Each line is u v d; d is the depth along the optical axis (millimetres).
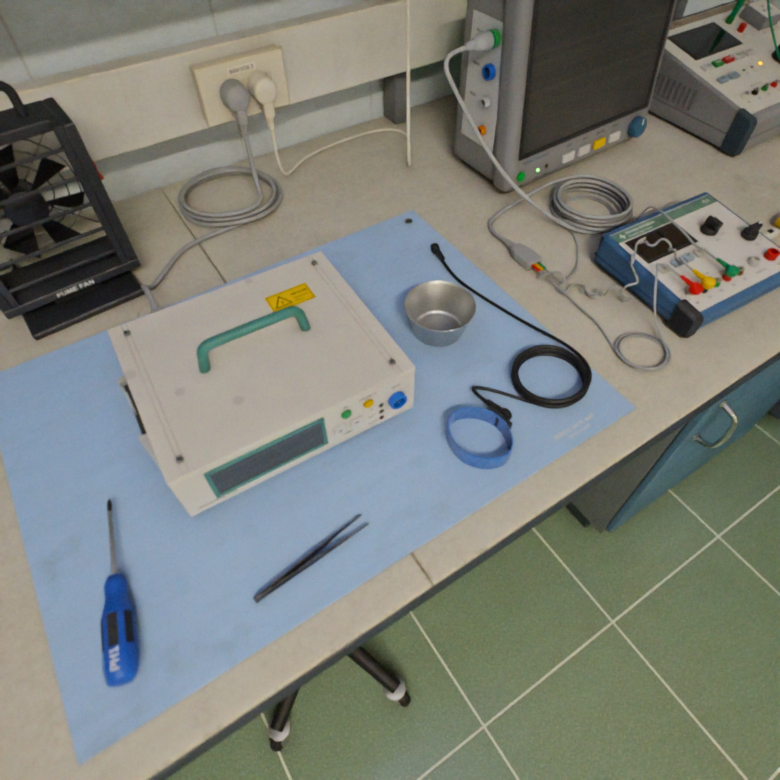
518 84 710
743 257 691
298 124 926
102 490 538
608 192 831
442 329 667
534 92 730
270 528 514
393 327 672
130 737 415
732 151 898
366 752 1160
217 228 796
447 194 846
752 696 1222
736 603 1344
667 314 664
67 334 669
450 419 570
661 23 792
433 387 615
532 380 621
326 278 614
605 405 599
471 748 1164
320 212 819
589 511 1388
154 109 716
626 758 1153
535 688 1233
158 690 432
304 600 474
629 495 1218
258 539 507
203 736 415
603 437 576
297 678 442
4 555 501
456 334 629
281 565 493
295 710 1208
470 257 755
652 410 597
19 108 553
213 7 743
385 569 492
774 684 1236
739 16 1003
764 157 908
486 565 1403
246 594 477
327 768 1144
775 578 1381
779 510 1493
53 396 609
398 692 1164
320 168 892
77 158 576
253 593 478
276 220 808
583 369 609
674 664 1262
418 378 623
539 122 767
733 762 1148
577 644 1288
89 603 473
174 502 530
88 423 587
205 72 698
